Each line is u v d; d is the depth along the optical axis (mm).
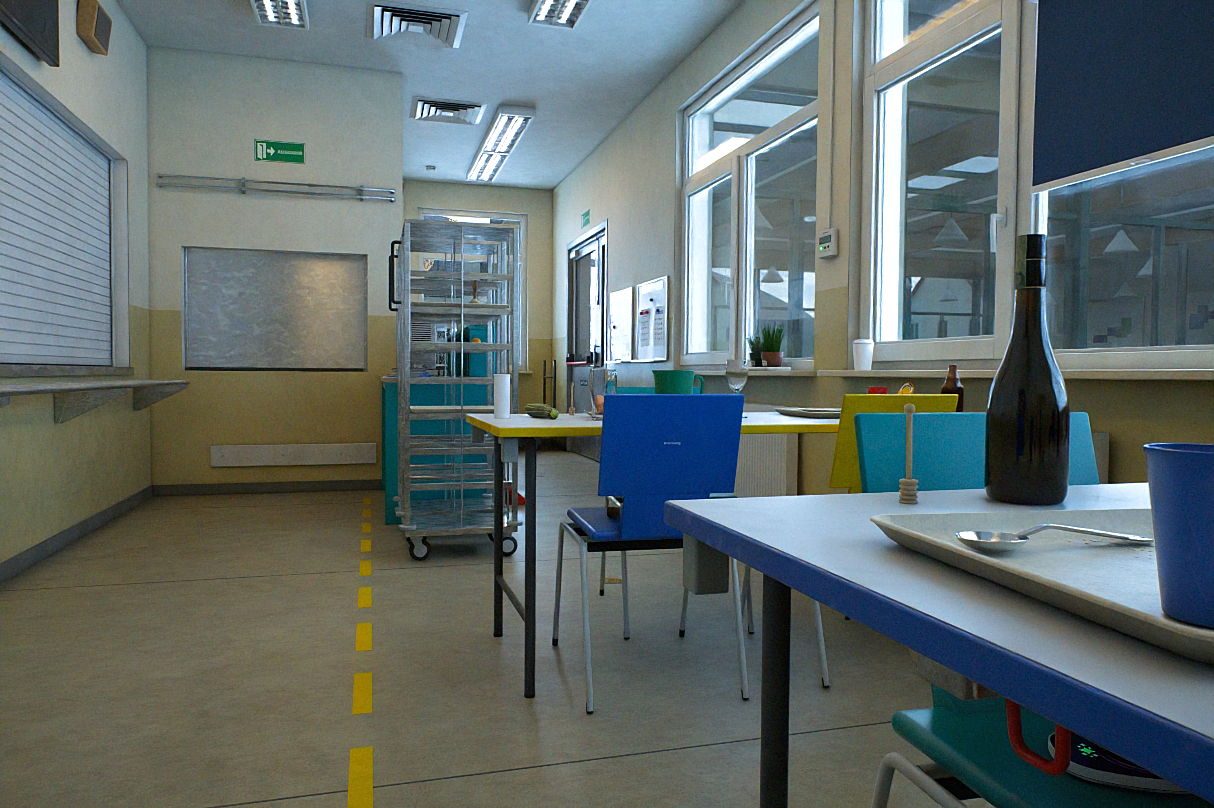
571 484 6563
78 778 1783
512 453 2159
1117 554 650
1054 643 438
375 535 4456
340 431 6097
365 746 1946
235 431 5899
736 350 5138
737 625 2275
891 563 621
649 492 2191
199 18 5213
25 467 3660
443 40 5478
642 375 6740
